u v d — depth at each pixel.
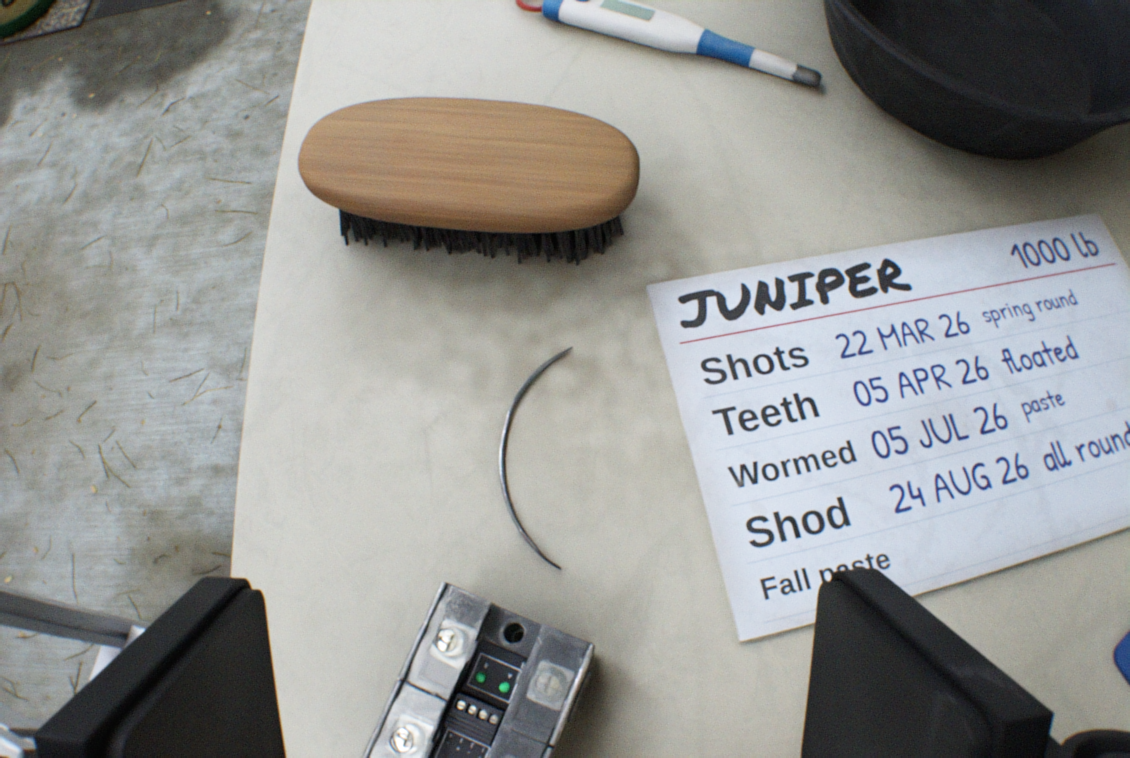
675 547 0.231
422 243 0.279
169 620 0.072
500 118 0.253
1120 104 0.274
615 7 0.317
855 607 0.082
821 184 0.289
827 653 0.088
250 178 1.433
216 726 0.070
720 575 0.227
